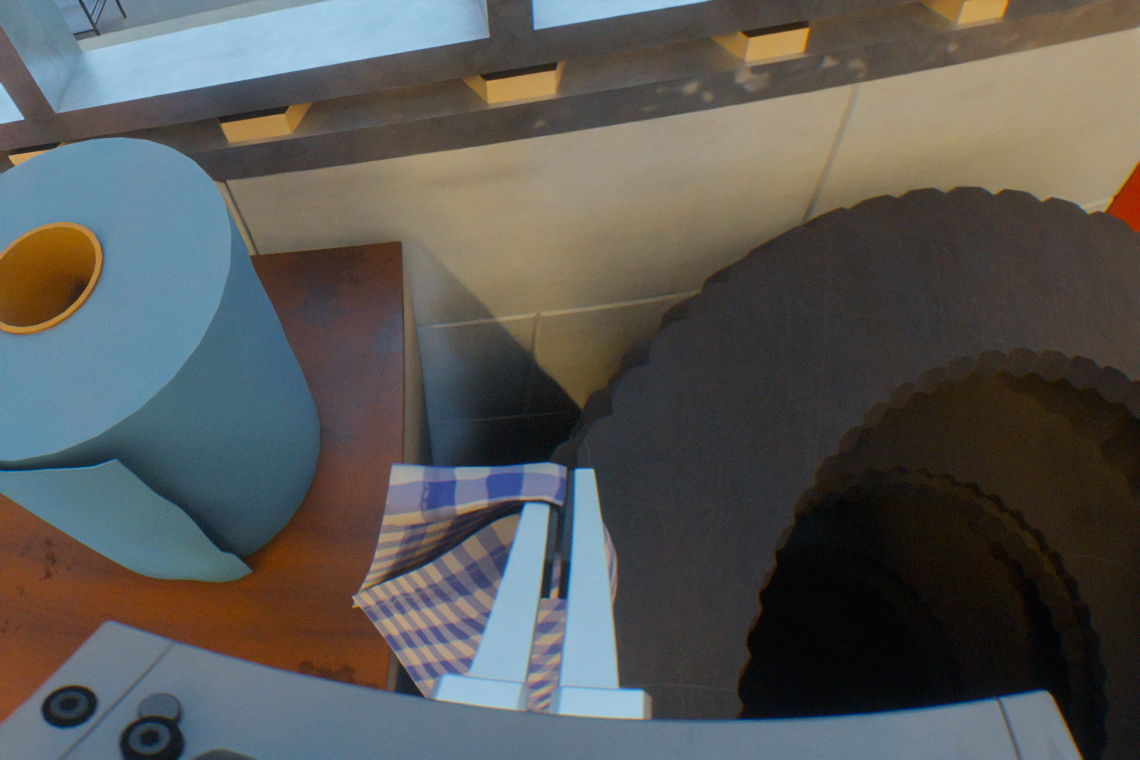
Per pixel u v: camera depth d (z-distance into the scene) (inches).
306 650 12.31
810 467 9.15
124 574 15.50
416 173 18.65
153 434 10.24
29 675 14.12
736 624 8.04
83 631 14.64
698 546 9.52
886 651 14.19
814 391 10.09
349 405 16.55
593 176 16.92
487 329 23.18
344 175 19.42
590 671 2.72
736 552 9.03
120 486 10.11
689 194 16.28
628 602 9.44
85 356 11.00
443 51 16.17
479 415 28.18
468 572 5.65
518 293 21.29
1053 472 7.17
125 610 14.72
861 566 14.77
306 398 15.20
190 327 10.57
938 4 10.18
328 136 18.47
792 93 12.92
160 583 14.96
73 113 21.07
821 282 11.25
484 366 25.05
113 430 9.83
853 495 12.77
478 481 5.05
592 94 15.09
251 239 22.80
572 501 4.41
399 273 18.81
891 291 10.03
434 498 5.15
